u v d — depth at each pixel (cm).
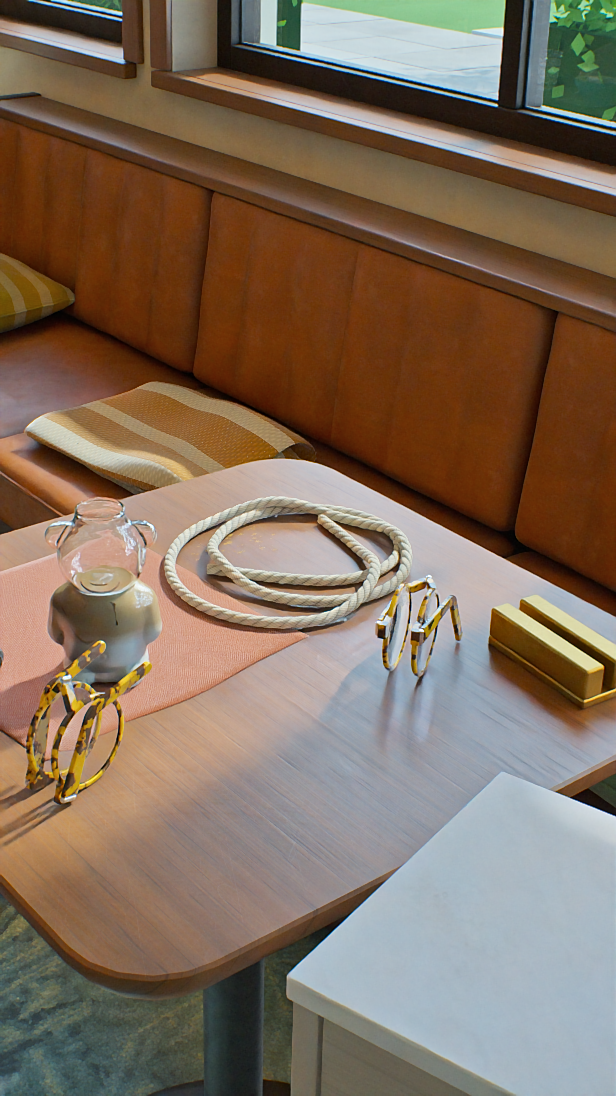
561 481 201.4
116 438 234.4
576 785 114.2
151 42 276.7
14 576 139.9
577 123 219.4
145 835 106.3
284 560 144.4
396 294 221.3
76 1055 185.0
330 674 126.2
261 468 163.5
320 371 236.5
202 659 127.6
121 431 237.3
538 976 84.6
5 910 208.6
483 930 87.9
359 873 103.2
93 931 97.2
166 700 121.8
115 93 293.4
